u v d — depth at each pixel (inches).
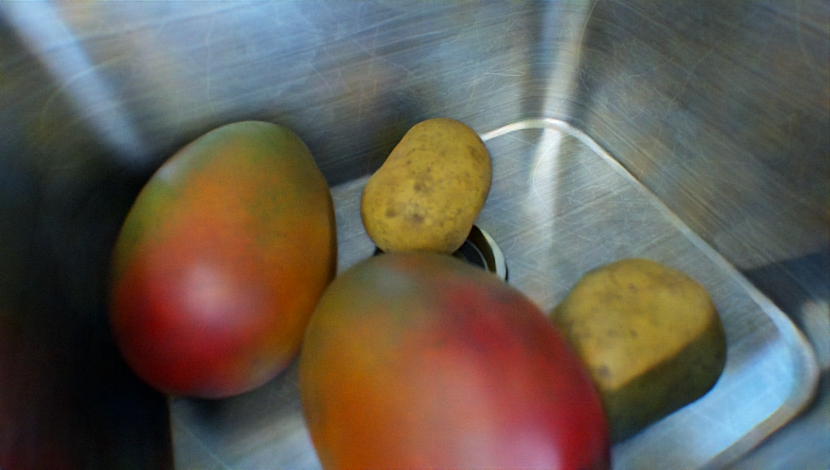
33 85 8.44
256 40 10.11
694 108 11.30
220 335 7.49
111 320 8.17
